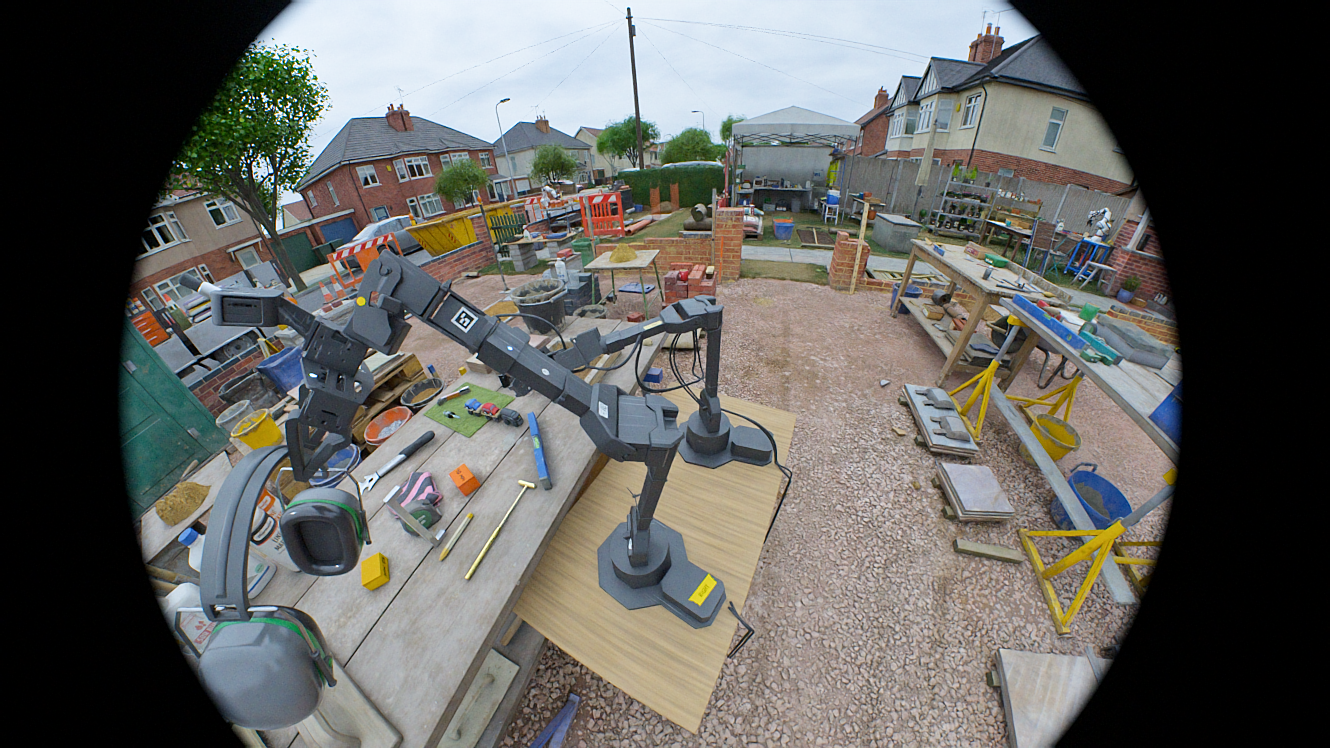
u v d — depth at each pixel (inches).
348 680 13.94
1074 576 34.95
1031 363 84.02
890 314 116.09
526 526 23.67
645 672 19.48
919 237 245.86
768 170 358.66
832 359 93.20
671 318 25.11
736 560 25.59
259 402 89.74
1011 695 24.86
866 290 138.67
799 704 32.38
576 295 121.55
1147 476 43.96
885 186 325.45
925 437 61.75
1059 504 42.55
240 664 4.90
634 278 169.17
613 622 22.38
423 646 16.53
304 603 17.91
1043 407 67.16
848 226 276.47
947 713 27.46
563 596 24.13
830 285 143.03
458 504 25.54
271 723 5.14
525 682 29.34
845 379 84.69
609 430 13.29
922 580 41.71
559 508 24.90
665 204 415.57
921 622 36.98
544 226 293.26
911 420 70.00
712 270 108.29
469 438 32.22
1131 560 27.24
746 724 31.46
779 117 256.88
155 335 91.86
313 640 6.90
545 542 23.22
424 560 21.38
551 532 23.93
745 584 23.90
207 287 5.78
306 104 239.22
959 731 25.51
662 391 31.30
